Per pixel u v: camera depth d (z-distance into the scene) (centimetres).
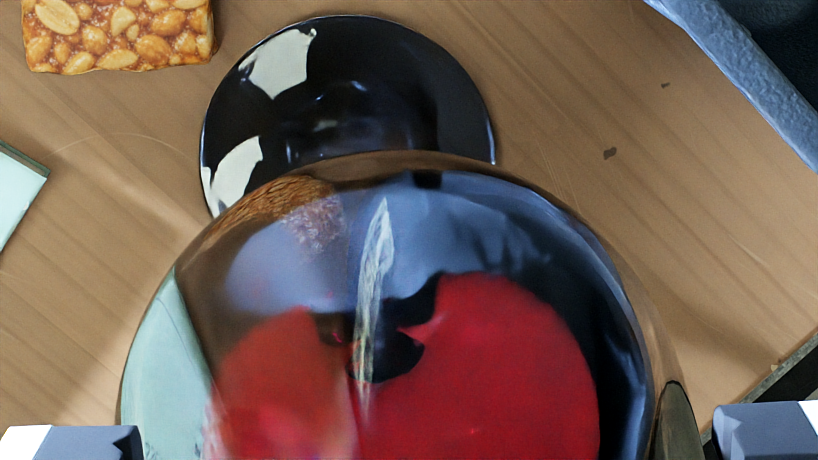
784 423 16.9
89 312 37.9
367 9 36.0
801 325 41.1
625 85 37.8
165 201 37.1
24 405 38.6
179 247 37.6
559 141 38.1
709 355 41.1
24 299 37.5
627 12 37.0
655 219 39.3
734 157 38.9
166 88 36.0
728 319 40.7
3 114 35.7
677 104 38.2
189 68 35.9
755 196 39.5
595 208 38.9
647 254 39.6
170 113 36.3
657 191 39.0
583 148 38.2
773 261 40.3
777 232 40.0
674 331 40.6
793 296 40.8
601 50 37.3
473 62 36.9
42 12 33.5
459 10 36.4
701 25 27.2
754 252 40.1
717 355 41.1
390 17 36.2
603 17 37.0
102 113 36.0
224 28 35.7
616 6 36.9
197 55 34.5
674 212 39.3
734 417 17.1
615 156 38.4
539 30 36.9
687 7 27.0
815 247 40.3
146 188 36.9
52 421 38.9
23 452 16.3
